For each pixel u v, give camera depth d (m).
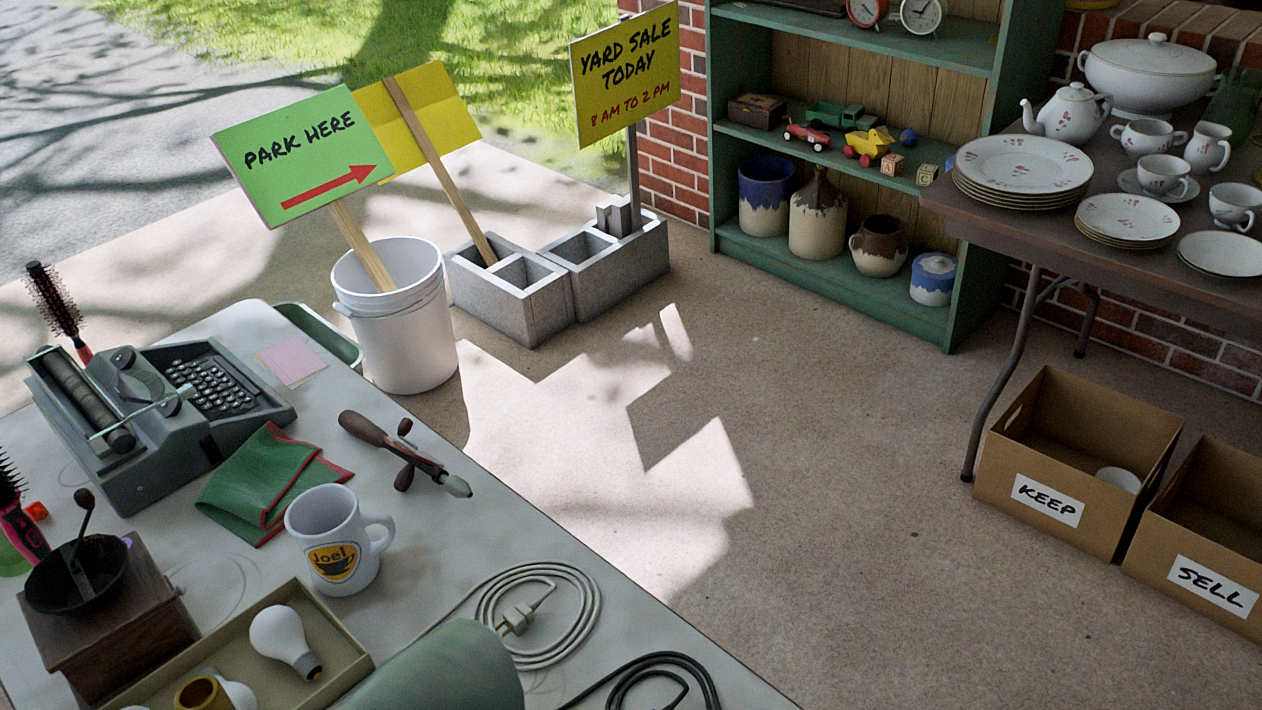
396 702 0.664
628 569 2.078
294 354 1.562
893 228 2.747
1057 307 2.613
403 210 3.518
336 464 1.344
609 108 2.549
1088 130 1.888
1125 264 1.591
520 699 0.699
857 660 1.855
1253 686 1.750
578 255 2.923
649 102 2.657
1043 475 1.989
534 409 2.533
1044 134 1.932
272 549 1.224
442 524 1.237
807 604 1.969
